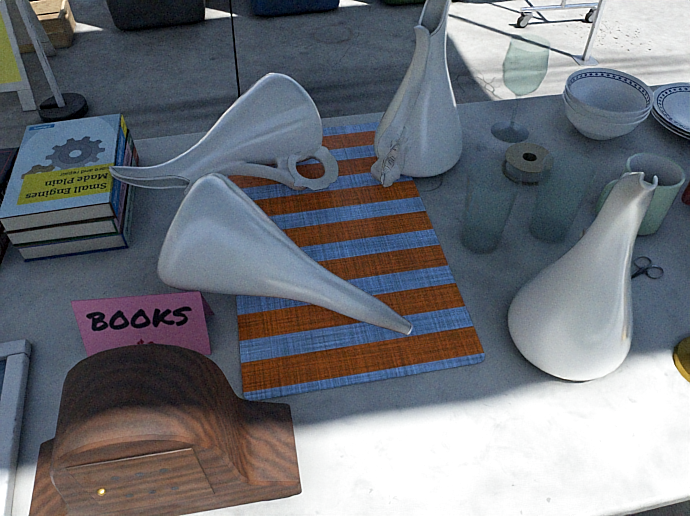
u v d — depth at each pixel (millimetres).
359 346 703
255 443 553
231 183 666
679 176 792
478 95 2470
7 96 2505
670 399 651
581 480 588
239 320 731
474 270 790
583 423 633
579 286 593
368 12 3046
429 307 744
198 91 2506
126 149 894
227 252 628
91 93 2508
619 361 649
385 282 774
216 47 2786
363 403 653
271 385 667
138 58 2721
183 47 2791
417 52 818
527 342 663
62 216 762
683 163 954
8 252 819
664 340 708
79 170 804
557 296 616
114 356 474
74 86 2552
